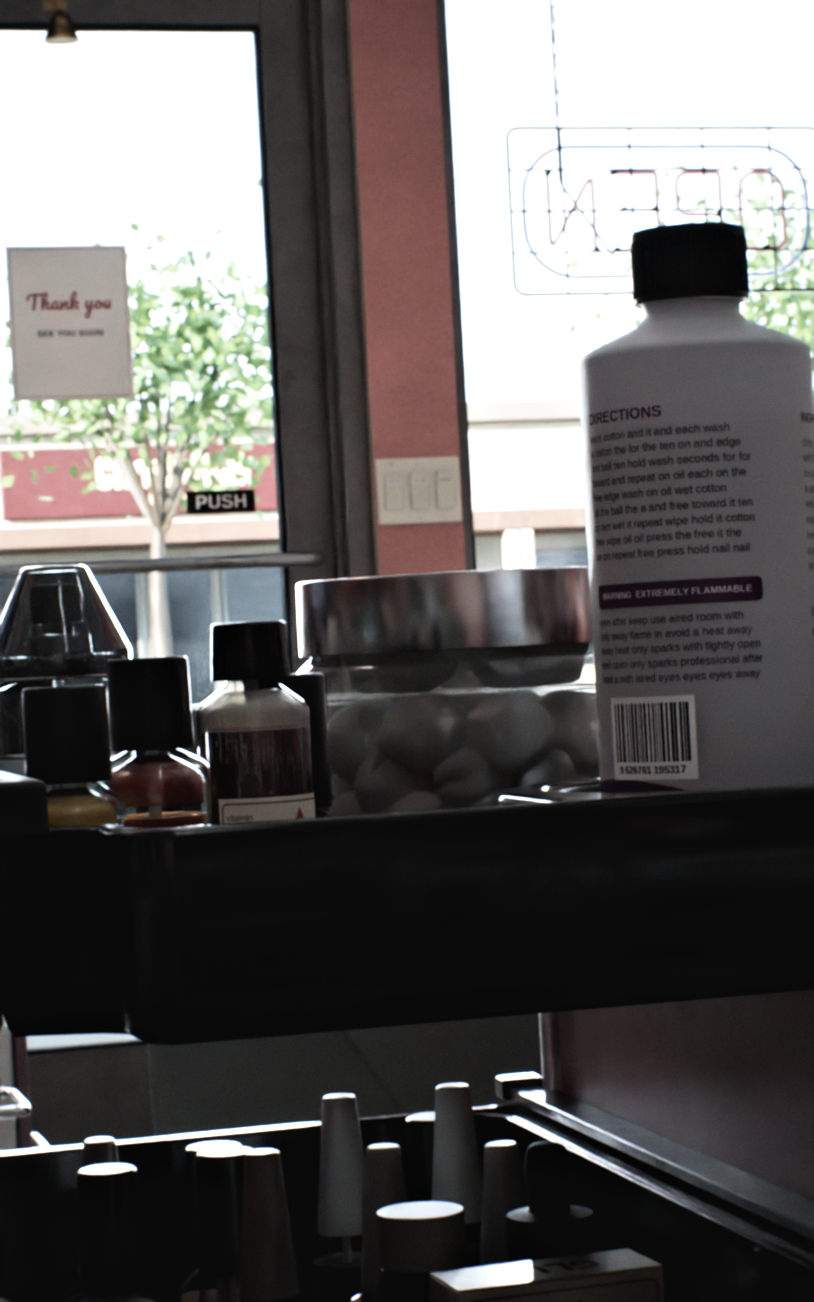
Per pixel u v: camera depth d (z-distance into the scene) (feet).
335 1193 3.053
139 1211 3.009
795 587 2.349
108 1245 2.978
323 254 16.014
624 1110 3.201
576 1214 2.751
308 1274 3.322
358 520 15.926
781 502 2.342
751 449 2.330
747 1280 2.626
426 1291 2.717
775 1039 2.756
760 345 2.335
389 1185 2.933
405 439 15.919
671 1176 2.940
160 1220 3.289
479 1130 3.389
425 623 2.743
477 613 2.738
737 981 2.237
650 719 2.345
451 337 15.997
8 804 2.084
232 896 2.123
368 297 15.873
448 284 15.996
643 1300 2.601
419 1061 8.222
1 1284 3.064
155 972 2.113
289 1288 2.899
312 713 2.371
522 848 2.184
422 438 15.945
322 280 16.017
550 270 16.436
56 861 2.200
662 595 2.335
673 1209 2.819
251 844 2.128
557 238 16.448
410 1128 3.228
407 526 15.916
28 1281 3.240
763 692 2.330
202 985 2.117
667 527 2.332
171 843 2.112
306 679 2.368
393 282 15.912
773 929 2.237
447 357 15.989
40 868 2.202
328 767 2.388
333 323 15.996
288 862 2.135
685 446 2.326
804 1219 2.598
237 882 2.125
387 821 2.156
